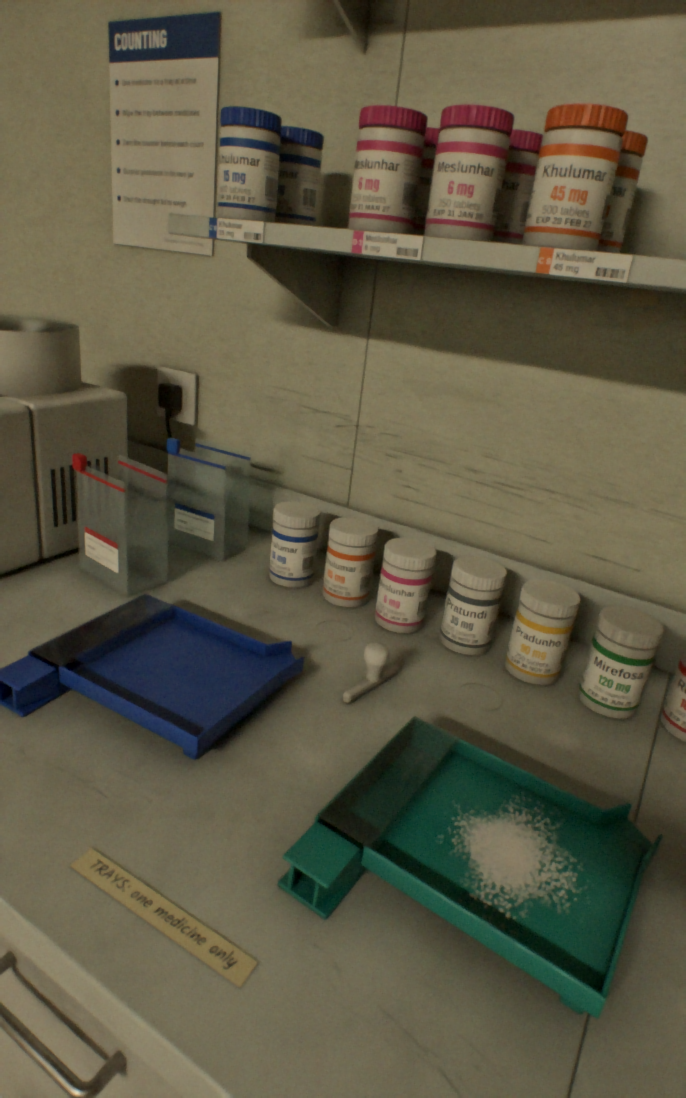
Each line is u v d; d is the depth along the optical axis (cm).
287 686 68.1
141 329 109.0
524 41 69.1
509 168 62.0
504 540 85.9
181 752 57.7
